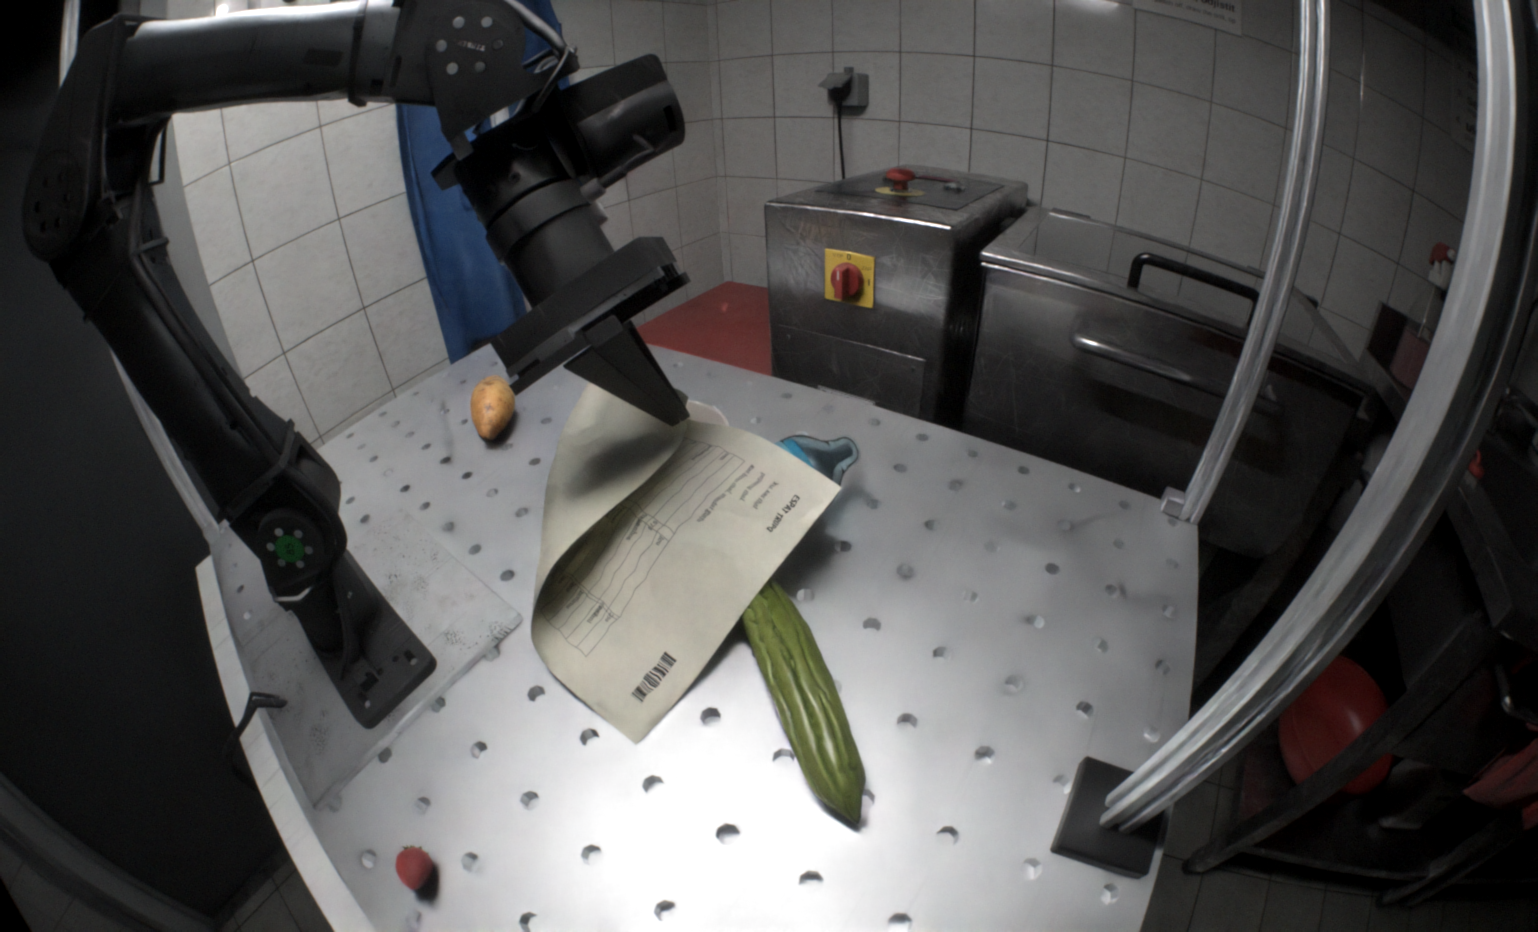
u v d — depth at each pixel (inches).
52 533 10.60
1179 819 31.61
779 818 10.01
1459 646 10.09
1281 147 22.89
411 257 28.58
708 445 15.27
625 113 9.83
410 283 29.21
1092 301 21.50
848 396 29.45
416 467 20.00
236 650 11.93
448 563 15.34
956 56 33.05
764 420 21.69
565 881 8.63
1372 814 19.39
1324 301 26.17
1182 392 20.95
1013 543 16.03
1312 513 21.55
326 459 20.80
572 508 13.18
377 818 8.94
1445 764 10.71
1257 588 25.74
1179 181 29.29
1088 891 7.87
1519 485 13.15
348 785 9.43
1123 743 10.50
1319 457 17.66
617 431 15.29
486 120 27.92
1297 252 9.91
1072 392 24.34
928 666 12.89
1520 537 13.53
